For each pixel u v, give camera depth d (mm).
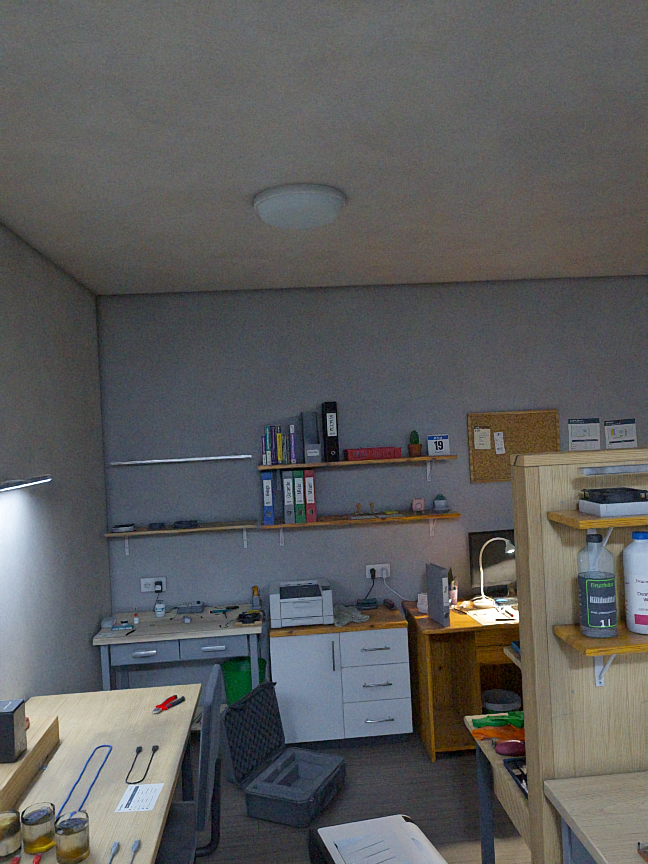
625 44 1722
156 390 4375
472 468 4509
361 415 4471
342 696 4018
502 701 4048
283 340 4436
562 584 1852
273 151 2264
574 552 1855
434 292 4510
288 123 2064
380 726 4014
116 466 4355
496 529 4535
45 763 2258
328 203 2645
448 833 3161
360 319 4473
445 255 3790
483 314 4534
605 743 1859
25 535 2925
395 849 2655
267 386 4427
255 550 4417
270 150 2255
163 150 2211
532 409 4556
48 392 3327
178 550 4381
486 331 4535
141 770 2176
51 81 1754
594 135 2272
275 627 4012
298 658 3980
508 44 1694
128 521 4359
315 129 2115
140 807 1957
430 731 3832
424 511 4283
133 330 4366
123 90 1818
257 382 4422
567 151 2396
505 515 4540
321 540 4449
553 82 1898
